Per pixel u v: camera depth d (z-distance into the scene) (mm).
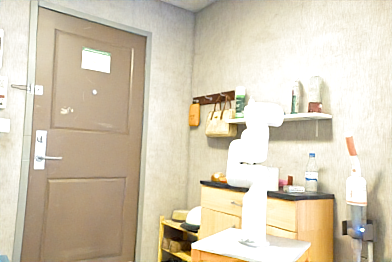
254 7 2490
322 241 1808
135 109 2751
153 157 2837
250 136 1434
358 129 1803
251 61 2474
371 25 1795
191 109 2944
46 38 2376
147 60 2808
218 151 2710
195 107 2902
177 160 2976
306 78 2081
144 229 2781
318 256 1785
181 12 3024
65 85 2440
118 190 2657
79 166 2486
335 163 1892
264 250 1292
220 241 1385
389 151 1678
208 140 2825
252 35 2485
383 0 1761
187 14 3061
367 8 1820
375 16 1783
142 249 2768
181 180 2997
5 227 2220
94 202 2547
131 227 2717
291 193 1773
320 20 2036
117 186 2652
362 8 1841
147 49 2810
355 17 1866
